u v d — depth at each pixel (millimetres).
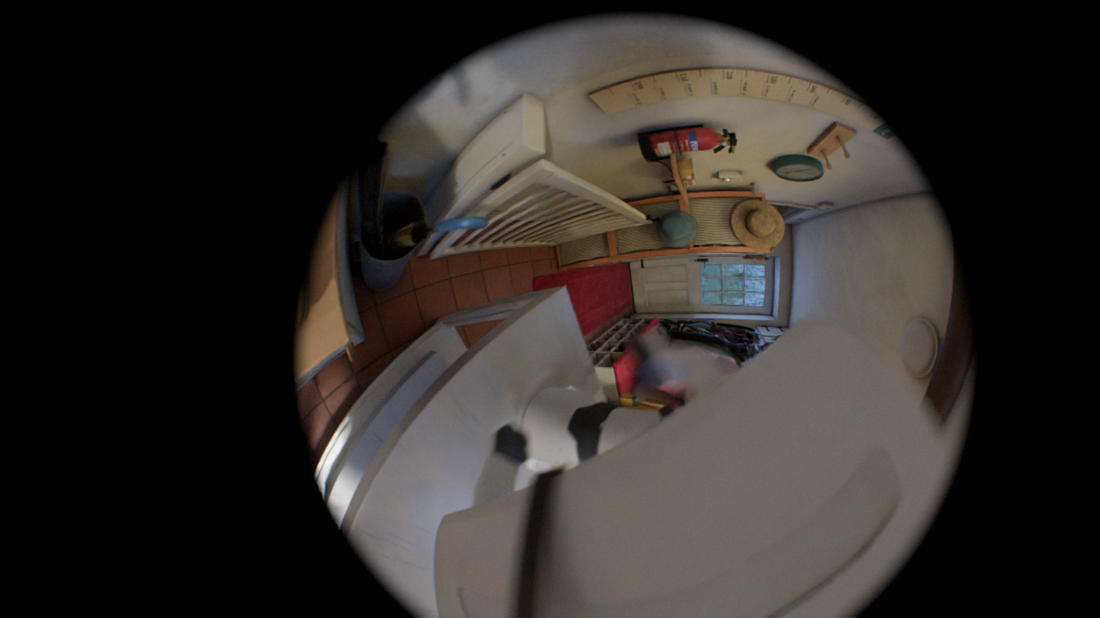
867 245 586
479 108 128
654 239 1164
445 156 216
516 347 287
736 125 314
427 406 151
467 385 207
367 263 188
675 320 2711
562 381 398
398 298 452
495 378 250
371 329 344
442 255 572
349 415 194
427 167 207
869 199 399
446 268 657
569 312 410
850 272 833
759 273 2265
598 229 1120
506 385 269
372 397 297
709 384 57
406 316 502
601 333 2177
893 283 444
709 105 246
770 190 819
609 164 613
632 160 599
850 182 366
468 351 241
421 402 160
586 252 1342
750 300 2464
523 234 802
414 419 133
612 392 1563
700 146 386
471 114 133
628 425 268
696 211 1000
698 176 773
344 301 84
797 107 139
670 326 2411
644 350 82
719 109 255
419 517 101
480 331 900
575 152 473
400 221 278
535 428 292
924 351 253
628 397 1328
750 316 2456
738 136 372
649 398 1480
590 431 269
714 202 941
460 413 194
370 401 287
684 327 2213
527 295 415
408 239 241
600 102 236
